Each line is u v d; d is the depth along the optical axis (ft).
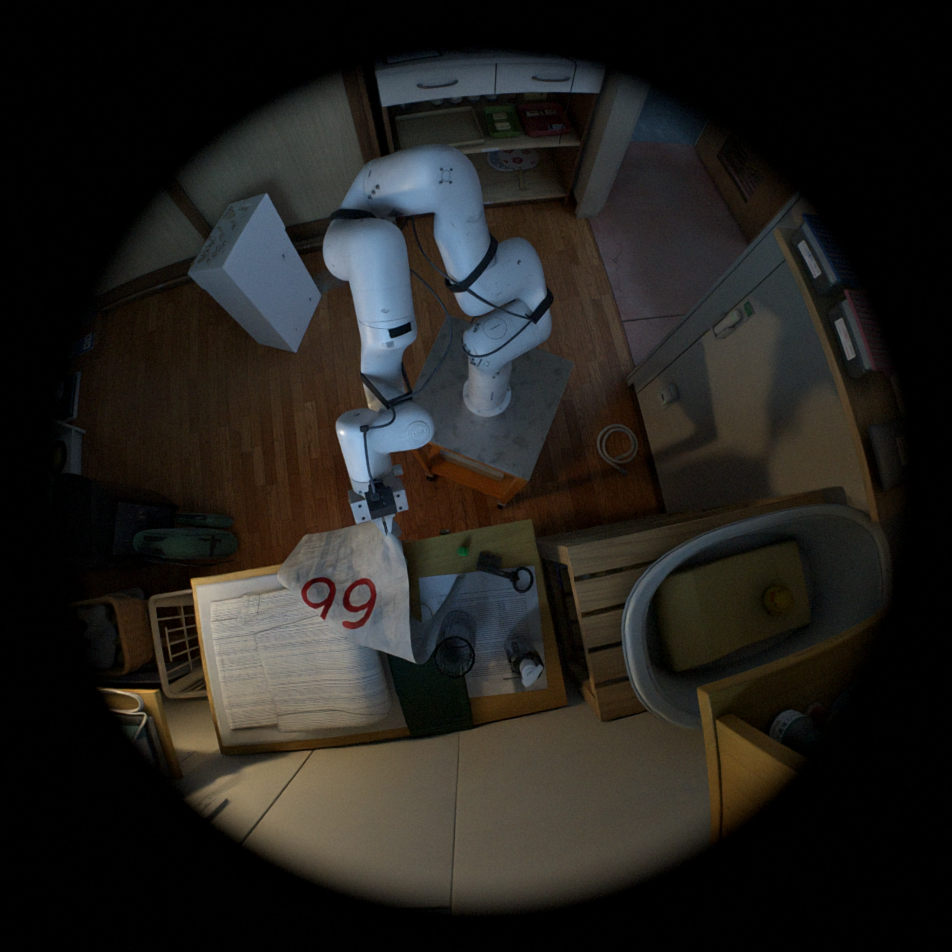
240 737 2.460
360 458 1.939
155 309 5.965
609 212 6.432
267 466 5.581
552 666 2.608
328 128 4.178
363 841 1.508
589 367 5.938
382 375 2.102
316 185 5.006
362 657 2.382
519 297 2.249
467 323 3.302
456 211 1.627
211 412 5.692
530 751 2.109
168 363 5.808
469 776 1.958
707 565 2.260
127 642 3.468
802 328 2.663
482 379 2.568
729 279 3.329
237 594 2.619
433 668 2.572
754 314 3.128
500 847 1.382
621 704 2.268
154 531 4.260
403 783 1.976
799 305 2.633
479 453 3.125
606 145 4.931
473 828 1.531
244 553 5.375
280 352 5.867
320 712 2.373
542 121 5.165
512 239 1.984
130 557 4.426
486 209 6.369
